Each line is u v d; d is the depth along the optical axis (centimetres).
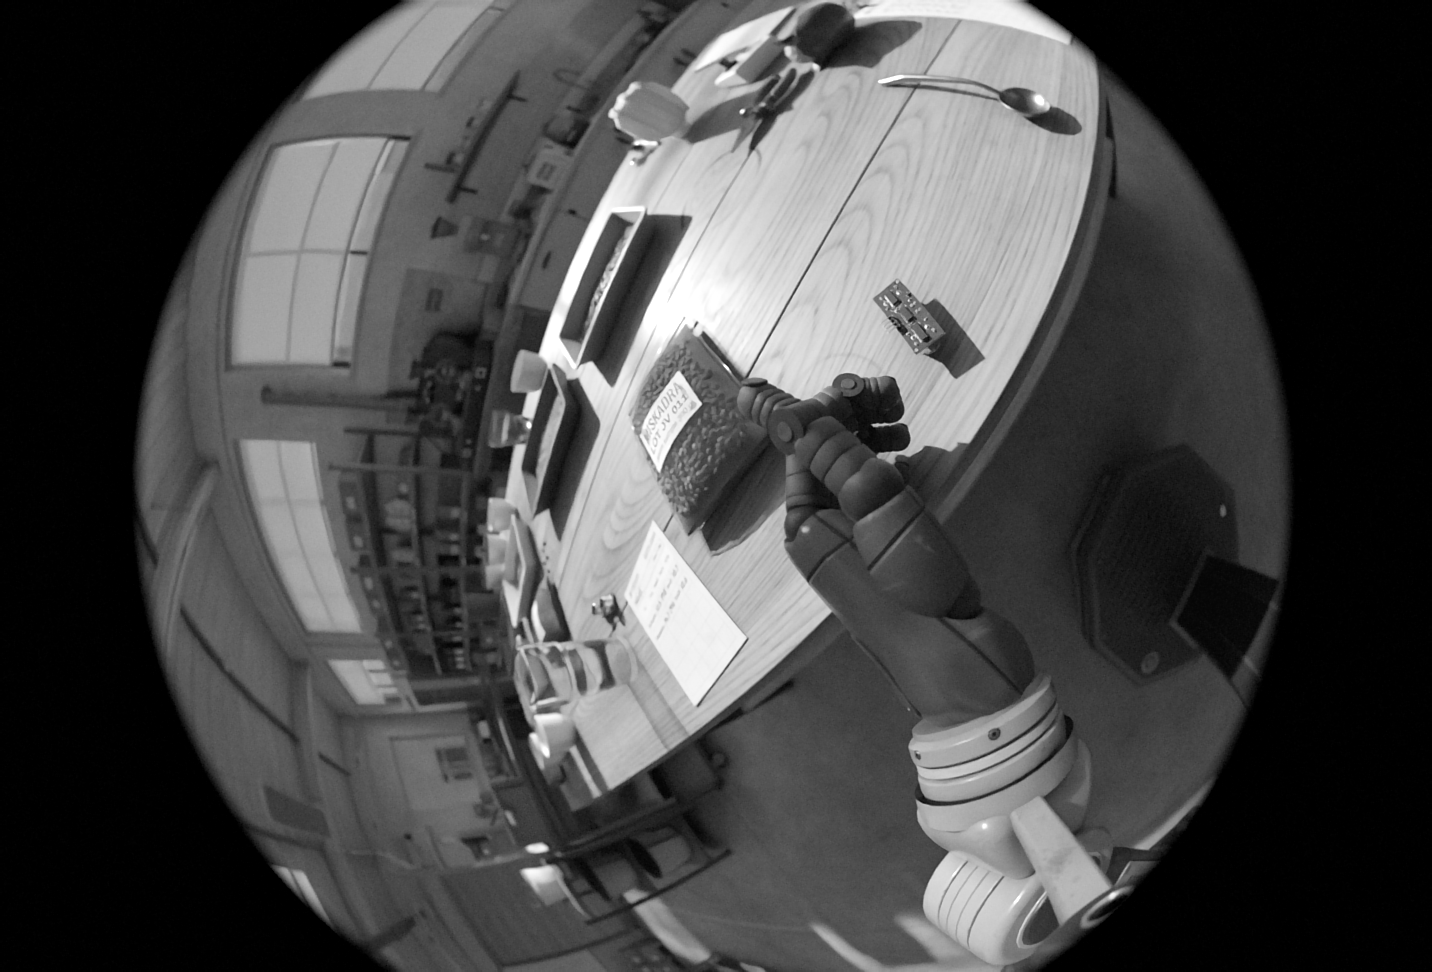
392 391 172.3
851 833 95.0
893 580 9.5
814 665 120.4
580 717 51.2
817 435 11.2
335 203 71.7
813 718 117.9
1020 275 11.8
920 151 14.3
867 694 103.6
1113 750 34.6
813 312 22.0
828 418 11.8
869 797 94.3
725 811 147.7
